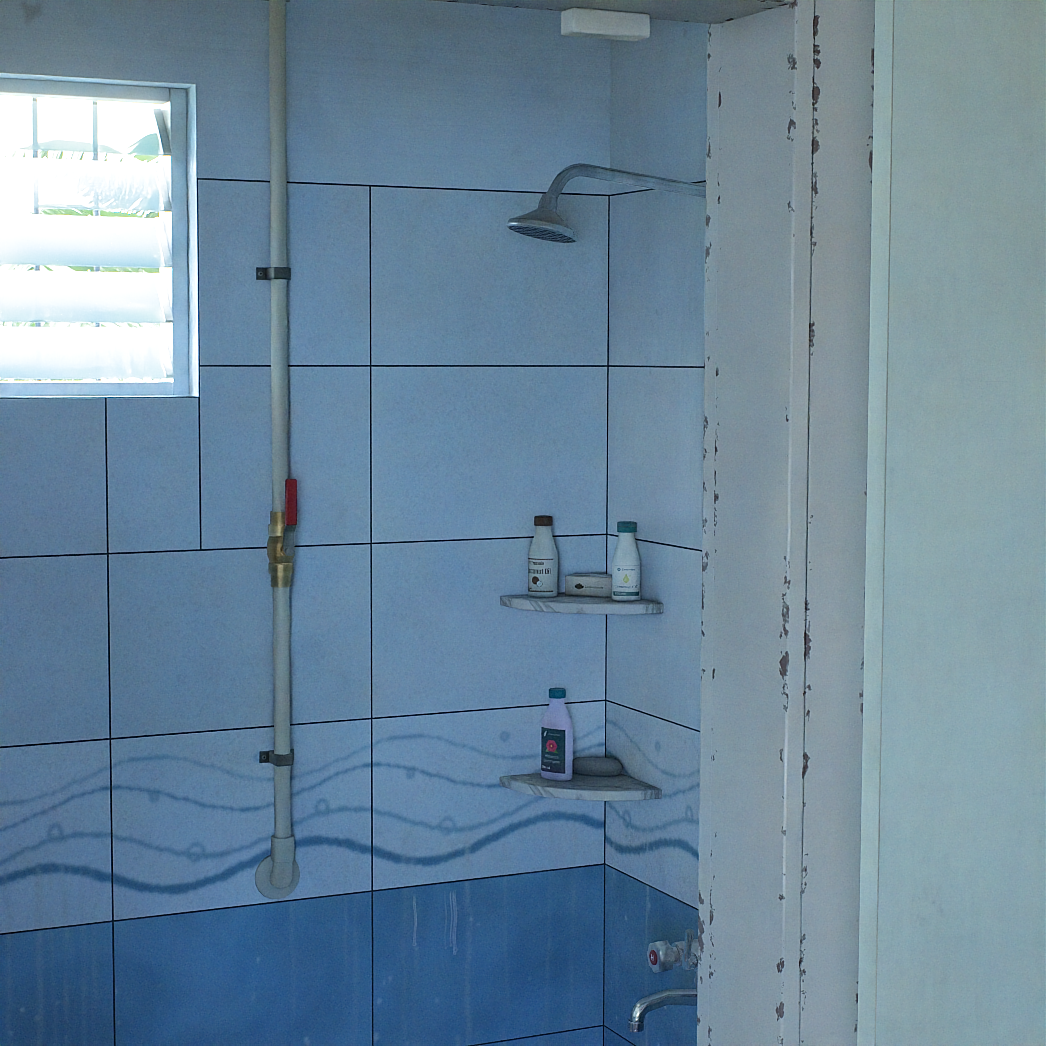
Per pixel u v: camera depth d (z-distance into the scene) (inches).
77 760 128.04
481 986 141.41
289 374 132.08
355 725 135.90
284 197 129.31
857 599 42.84
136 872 130.23
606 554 143.08
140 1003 131.00
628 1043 142.44
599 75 140.07
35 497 125.67
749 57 42.76
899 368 42.09
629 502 139.73
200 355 129.45
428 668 137.86
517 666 140.72
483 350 137.81
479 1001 141.43
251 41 129.41
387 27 133.23
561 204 139.48
